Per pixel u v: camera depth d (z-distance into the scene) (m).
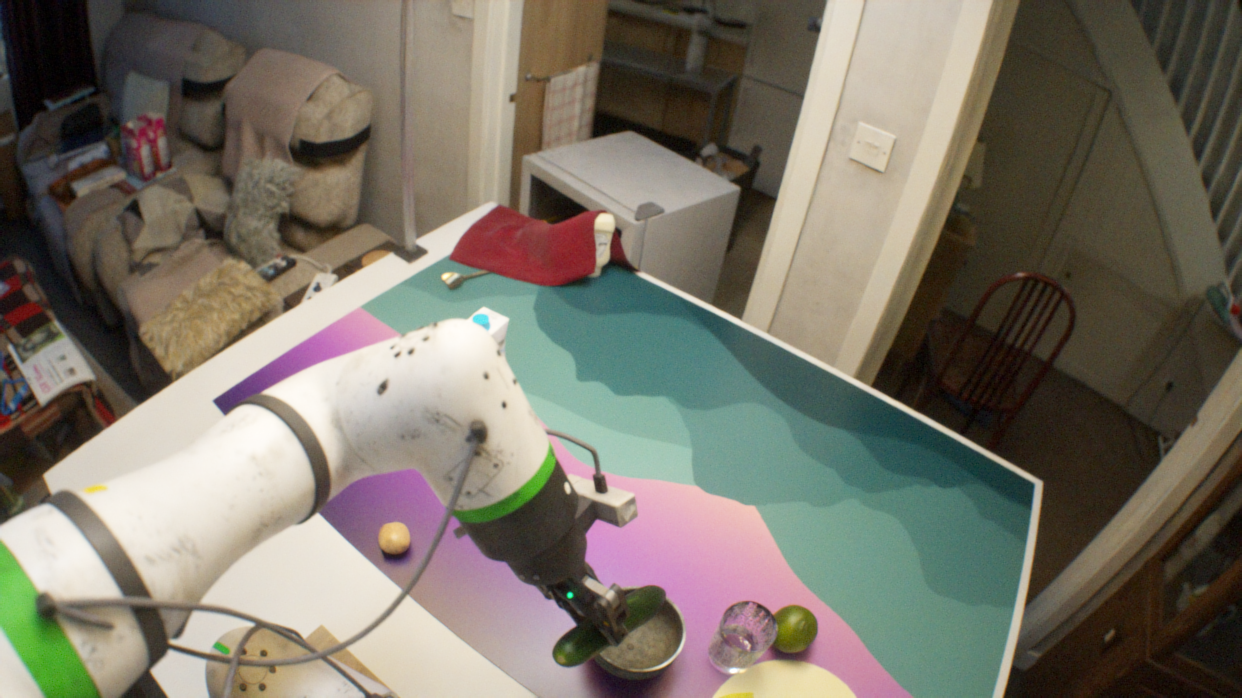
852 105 1.230
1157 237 2.263
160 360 1.403
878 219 1.323
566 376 1.230
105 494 0.296
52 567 0.229
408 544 0.883
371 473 0.505
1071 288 2.691
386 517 0.938
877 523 1.037
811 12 3.065
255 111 1.847
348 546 0.889
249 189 1.777
